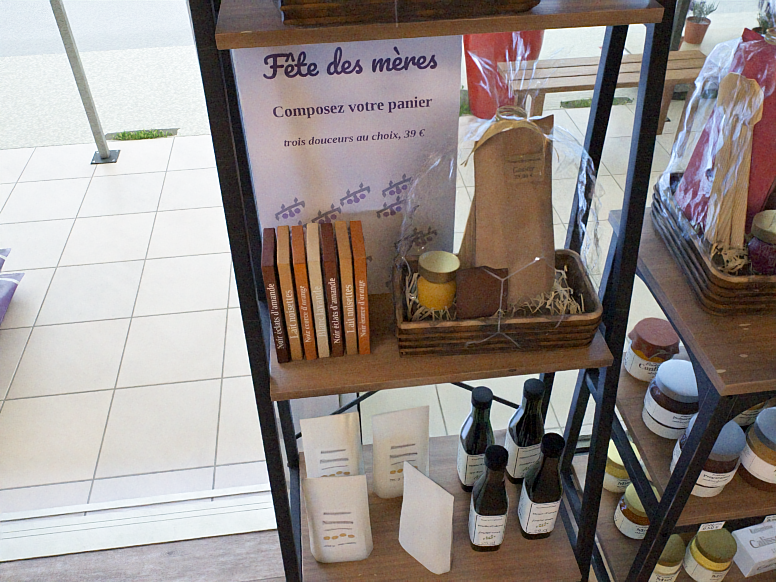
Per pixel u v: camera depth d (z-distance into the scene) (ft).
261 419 2.814
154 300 8.117
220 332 7.683
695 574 3.746
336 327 2.719
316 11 2.015
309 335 2.729
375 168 2.748
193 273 8.493
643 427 3.426
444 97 2.604
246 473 6.263
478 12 2.098
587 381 3.802
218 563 5.608
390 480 3.684
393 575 3.474
